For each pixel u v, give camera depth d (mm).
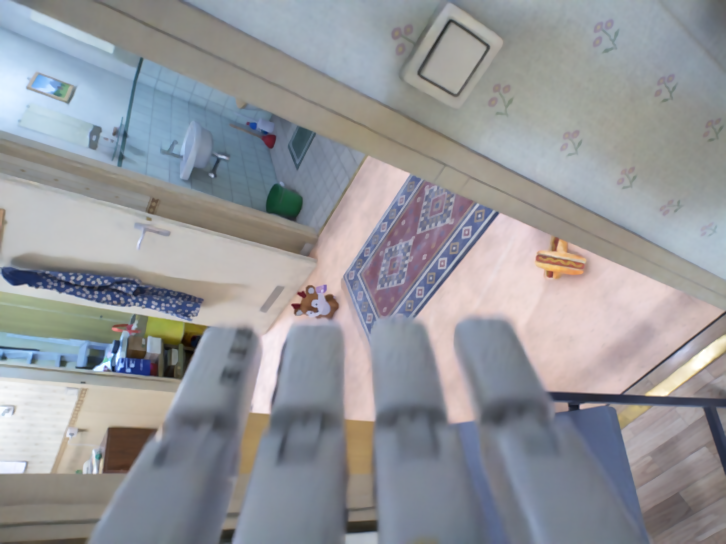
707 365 1159
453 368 1860
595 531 61
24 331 4902
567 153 590
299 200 3481
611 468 886
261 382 3366
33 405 3453
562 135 569
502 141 551
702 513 1102
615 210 687
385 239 2461
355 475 1286
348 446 1534
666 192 692
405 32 439
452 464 73
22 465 3856
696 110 602
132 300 2800
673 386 1209
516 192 594
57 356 4874
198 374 96
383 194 2589
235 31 389
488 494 1069
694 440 1147
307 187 3490
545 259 1499
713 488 1095
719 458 1099
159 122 3749
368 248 2579
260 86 423
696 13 509
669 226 749
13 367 3266
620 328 1357
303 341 104
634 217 710
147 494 69
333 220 3016
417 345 102
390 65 455
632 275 1363
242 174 3813
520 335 1635
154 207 2681
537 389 89
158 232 2571
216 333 108
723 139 651
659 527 1166
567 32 483
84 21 357
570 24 478
